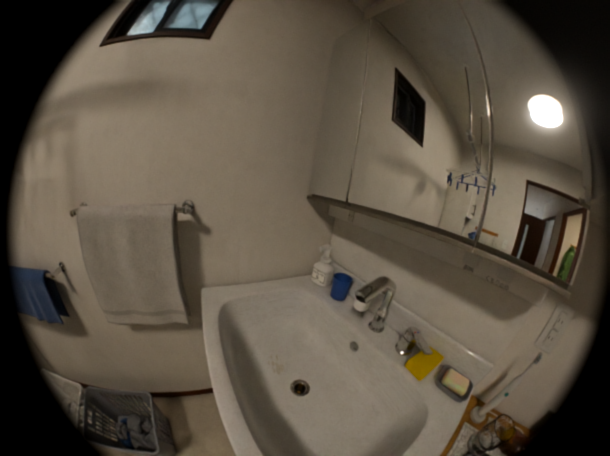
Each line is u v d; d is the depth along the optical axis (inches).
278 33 13.57
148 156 12.57
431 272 15.66
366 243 23.63
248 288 22.74
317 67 18.60
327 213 28.34
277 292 23.77
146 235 12.76
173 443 9.90
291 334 22.81
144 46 5.66
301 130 21.36
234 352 17.23
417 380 10.89
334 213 26.54
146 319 14.05
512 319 7.39
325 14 14.23
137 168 12.20
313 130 22.24
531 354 4.30
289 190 23.50
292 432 9.45
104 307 10.26
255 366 16.55
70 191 6.63
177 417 16.57
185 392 22.69
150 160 12.87
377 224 19.87
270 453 6.39
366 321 19.70
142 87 8.71
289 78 17.57
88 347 9.02
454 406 6.92
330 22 15.43
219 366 10.70
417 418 7.75
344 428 10.11
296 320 24.95
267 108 17.96
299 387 15.91
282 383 15.09
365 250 23.79
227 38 11.06
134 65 6.43
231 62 13.11
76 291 8.53
